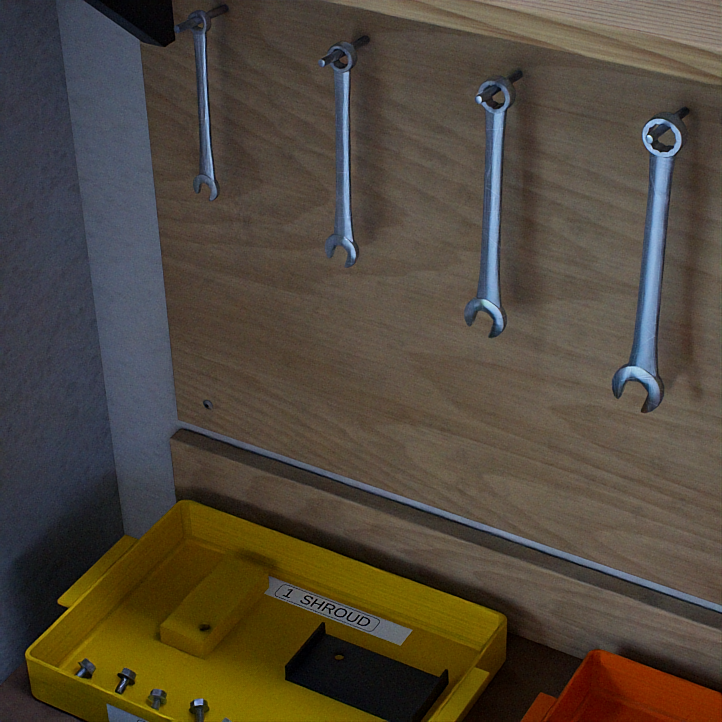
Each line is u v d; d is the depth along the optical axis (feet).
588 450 3.808
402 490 4.153
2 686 4.115
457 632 4.180
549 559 4.077
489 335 3.616
